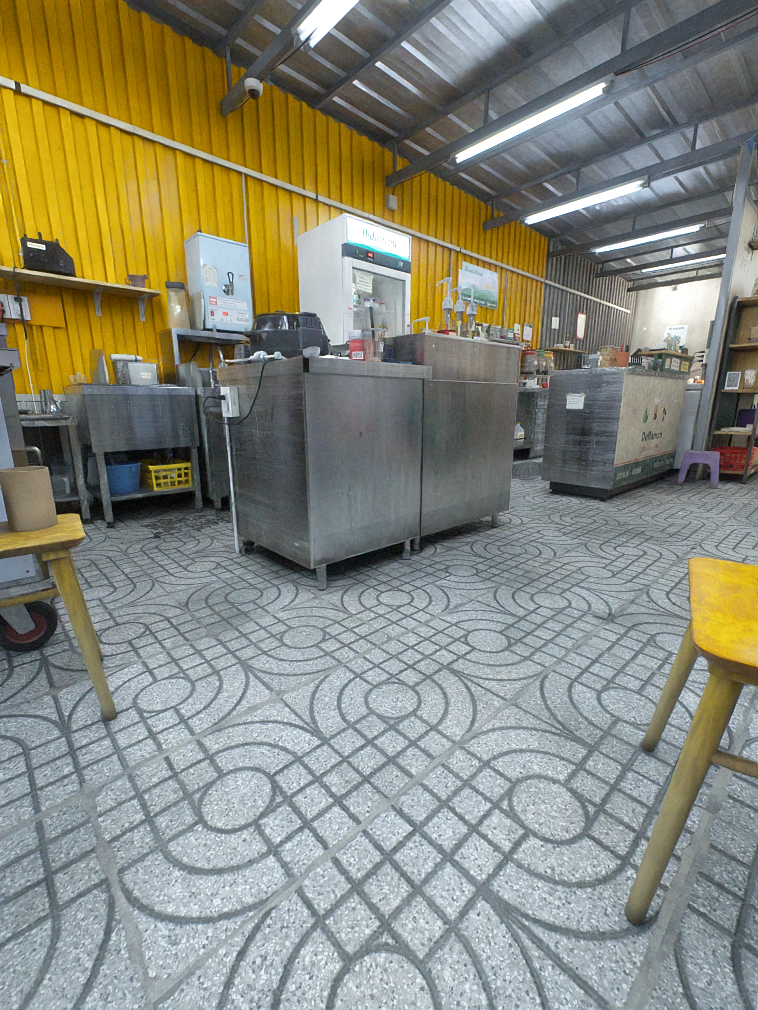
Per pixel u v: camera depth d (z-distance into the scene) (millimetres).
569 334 6933
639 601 1599
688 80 3209
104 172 2678
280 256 3507
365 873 680
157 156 2828
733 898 648
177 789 826
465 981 555
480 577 1813
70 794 816
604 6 2634
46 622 1294
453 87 3285
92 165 2617
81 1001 537
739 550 2144
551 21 2730
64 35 2457
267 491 1774
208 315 2946
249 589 1696
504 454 2383
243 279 3063
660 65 3074
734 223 3501
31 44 2361
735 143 3439
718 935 603
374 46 2952
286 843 726
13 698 1078
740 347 3802
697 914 628
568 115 3564
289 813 779
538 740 946
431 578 1802
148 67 2718
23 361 2558
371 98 3449
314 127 3522
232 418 1900
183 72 2865
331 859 701
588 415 3112
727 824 760
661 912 630
